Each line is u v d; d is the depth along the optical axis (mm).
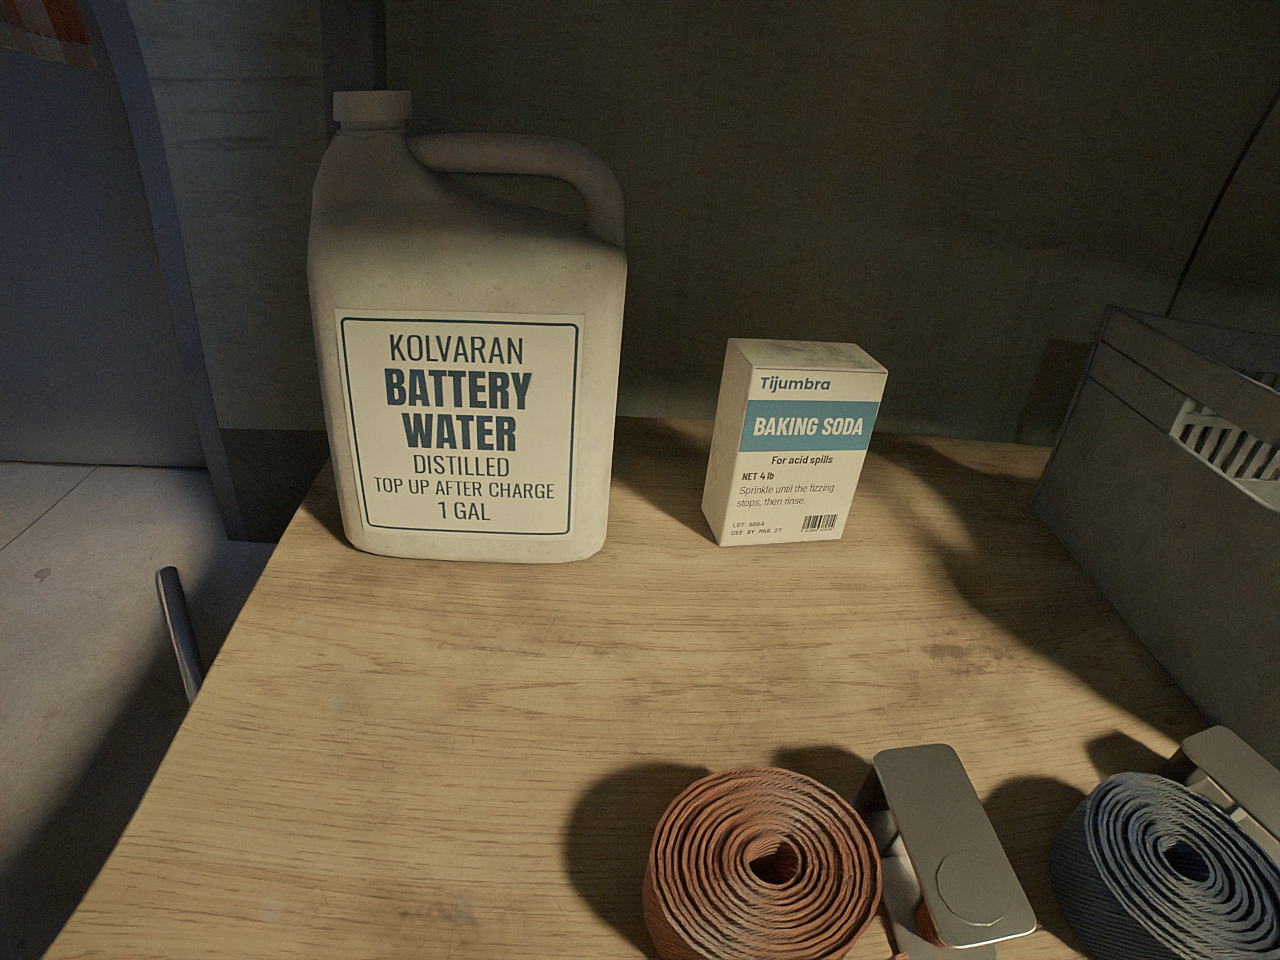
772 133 566
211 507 820
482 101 533
